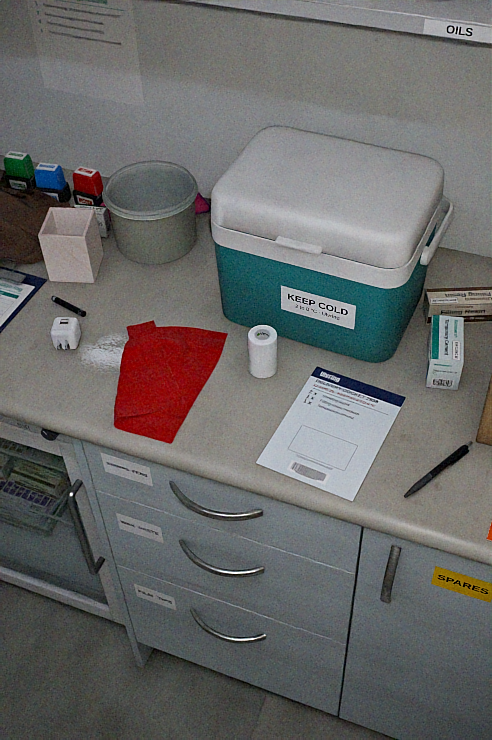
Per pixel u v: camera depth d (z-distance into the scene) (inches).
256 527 50.99
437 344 49.66
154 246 58.02
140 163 59.95
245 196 47.83
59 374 52.35
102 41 58.16
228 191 48.21
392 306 48.44
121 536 58.63
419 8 39.92
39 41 60.19
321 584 52.88
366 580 50.52
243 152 50.99
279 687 66.85
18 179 64.77
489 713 56.57
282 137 51.92
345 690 62.59
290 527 49.54
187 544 55.82
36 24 59.28
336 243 46.43
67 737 71.47
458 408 49.45
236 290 52.55
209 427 49.06
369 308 48.78
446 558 45.80
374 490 45.68
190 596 61.25
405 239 45.22
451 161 54.70
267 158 50.39
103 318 55.70
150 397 50.65
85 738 71.36
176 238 58.20
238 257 50.38
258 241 48.70
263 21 52.80
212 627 63.61
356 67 52.62
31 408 50.54
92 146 65.27
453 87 51.19
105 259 59.90
